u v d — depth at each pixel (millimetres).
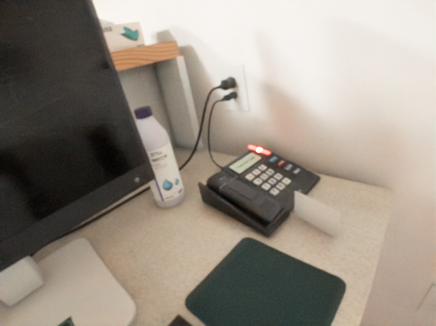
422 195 408
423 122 359
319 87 461
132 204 527
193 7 571
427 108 346
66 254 390
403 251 483
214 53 599
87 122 310
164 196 474
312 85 469
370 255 294
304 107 504
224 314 264
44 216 282
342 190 431
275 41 477
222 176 461
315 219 361
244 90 586
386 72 366
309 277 286
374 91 393
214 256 353
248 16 488
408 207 437
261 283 293
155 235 420
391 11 321
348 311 238
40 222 280
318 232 354
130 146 361
